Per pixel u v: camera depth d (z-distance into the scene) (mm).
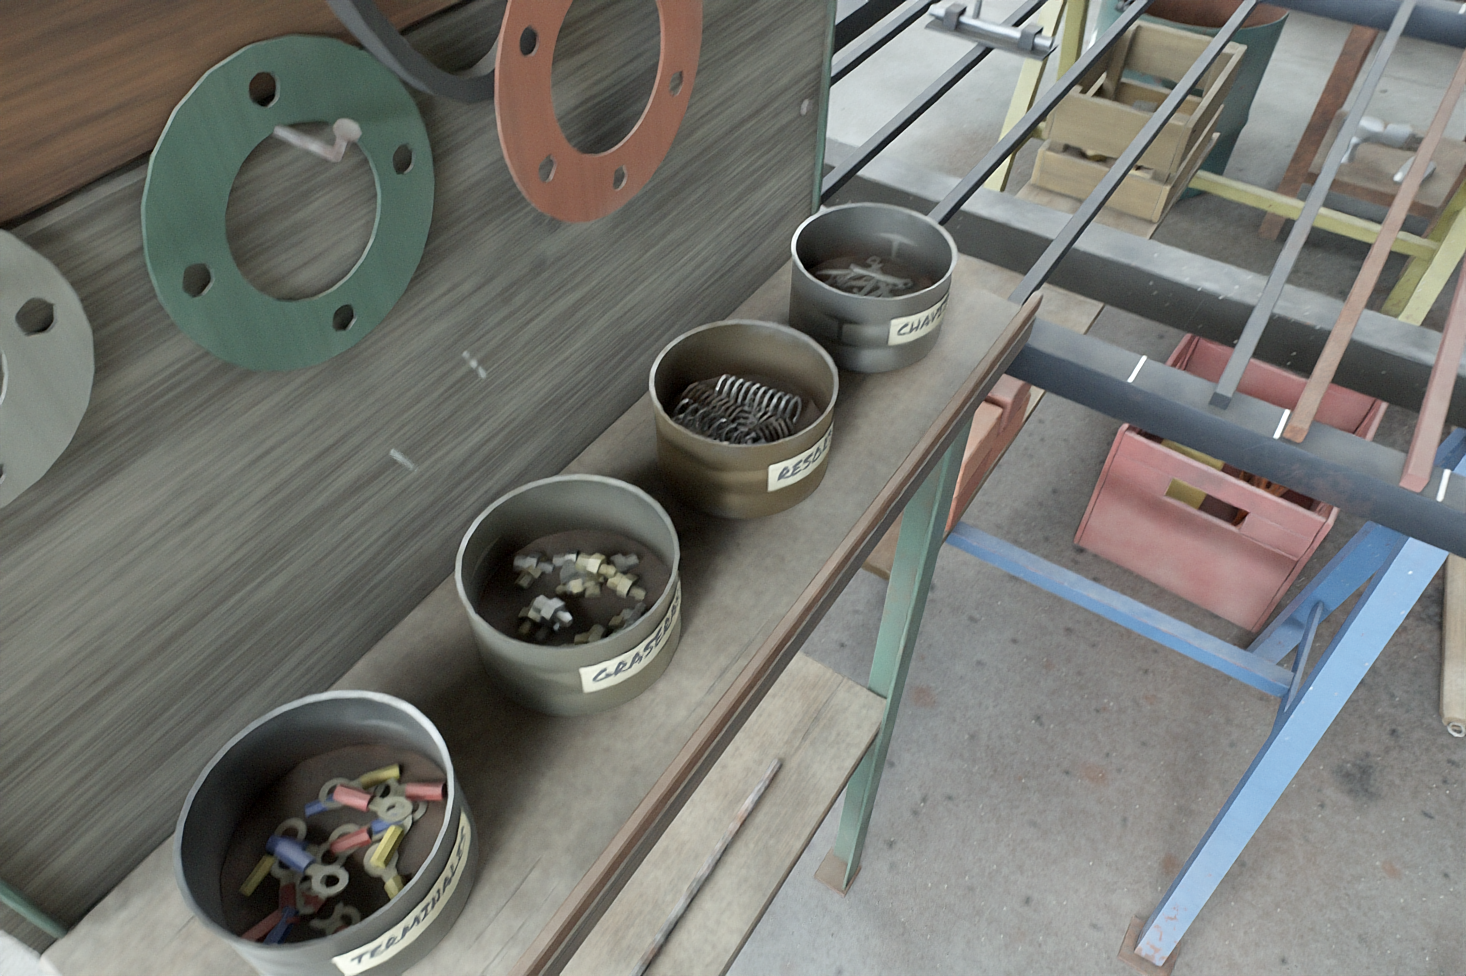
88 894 379
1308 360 874
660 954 826
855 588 1595
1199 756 1401
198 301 308
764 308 625
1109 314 2061
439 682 446
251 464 357
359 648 454
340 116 323
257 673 405
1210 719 1440
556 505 466
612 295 506
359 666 452
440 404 430
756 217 600
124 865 388
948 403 551
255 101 302
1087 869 1295
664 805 406
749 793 919
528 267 441
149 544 335
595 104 432
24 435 281
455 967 366
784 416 522
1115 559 1621
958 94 2691
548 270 453
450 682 446
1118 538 1590
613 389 546
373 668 451
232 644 387
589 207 429
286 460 370
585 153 440
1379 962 1220
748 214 590
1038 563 1258
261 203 316
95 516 314
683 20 428
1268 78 2754
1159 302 917
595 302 496
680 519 510
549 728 431
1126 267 914
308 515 392
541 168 420
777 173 599
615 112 446
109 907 380
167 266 295
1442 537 681
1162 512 1506
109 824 373
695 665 452
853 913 1258
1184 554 1528
